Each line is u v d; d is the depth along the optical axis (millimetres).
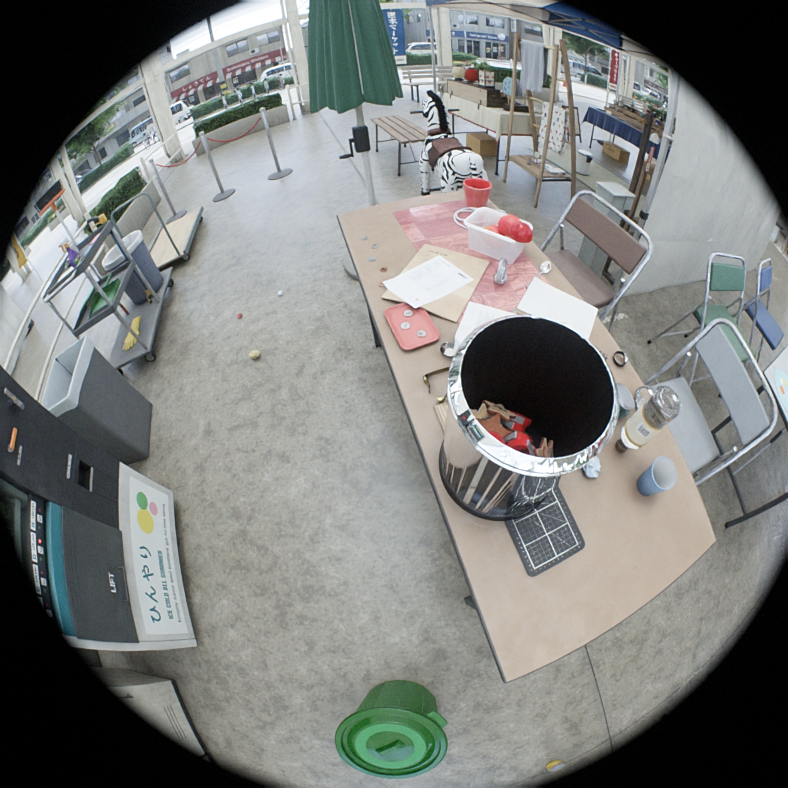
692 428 895
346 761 492
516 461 357
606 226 1103
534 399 612
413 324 857
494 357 532
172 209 2920
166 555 1056
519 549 565
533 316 450
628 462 627
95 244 1151
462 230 1072
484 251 982
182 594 1031
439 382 768
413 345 822
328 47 832
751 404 649
